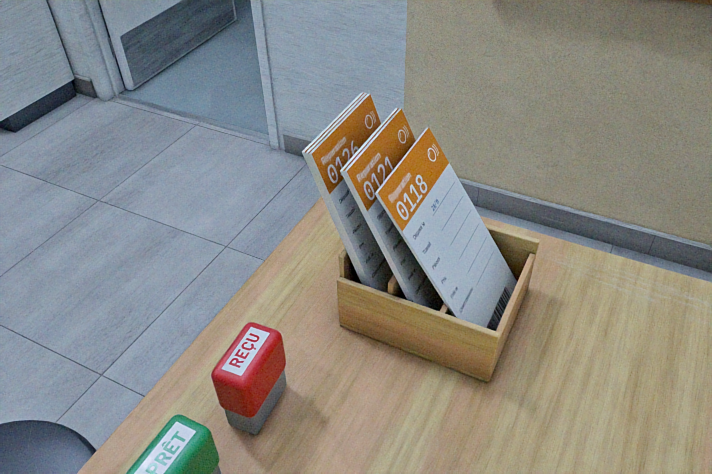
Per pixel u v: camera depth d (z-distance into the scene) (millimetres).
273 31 2199
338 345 598
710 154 1753
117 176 2438
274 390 538
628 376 564
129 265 2058
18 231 2202
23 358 1780
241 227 2190
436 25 1897
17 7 2537
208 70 3097
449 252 555
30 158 2546
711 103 1667
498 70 1893
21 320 1888
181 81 3016
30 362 1769
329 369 578
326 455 513
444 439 522
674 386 555
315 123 2378
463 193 591
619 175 1923
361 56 2092
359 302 575
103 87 2843
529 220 2177
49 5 2672
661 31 1615
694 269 1984
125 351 1790
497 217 2199
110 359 1770
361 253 563
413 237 520
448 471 500
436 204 554
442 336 549
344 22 2041
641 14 1612
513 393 554
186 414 545
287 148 2519
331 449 517
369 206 518
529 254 612
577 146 1928
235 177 2415
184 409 549
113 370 1741
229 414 520
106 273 2032
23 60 2630
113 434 532
